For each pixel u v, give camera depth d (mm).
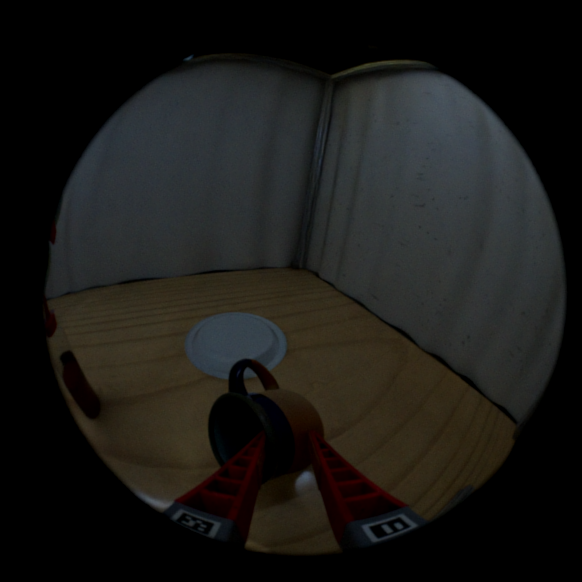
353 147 594
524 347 239
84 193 302
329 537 98
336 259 763
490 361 329
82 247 386
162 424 213
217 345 374
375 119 480
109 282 505
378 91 421
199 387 299
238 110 500
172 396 265
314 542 89
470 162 293
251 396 148
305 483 186
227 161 590
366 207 605
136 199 473
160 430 202
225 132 526
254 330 439
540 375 171
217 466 185
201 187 577
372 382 372
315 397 327
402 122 414
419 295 508
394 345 492
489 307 332
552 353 140
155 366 307
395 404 323
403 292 540
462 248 371
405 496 152
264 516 129
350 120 561
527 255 233
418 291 510
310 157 729
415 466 201
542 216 153
